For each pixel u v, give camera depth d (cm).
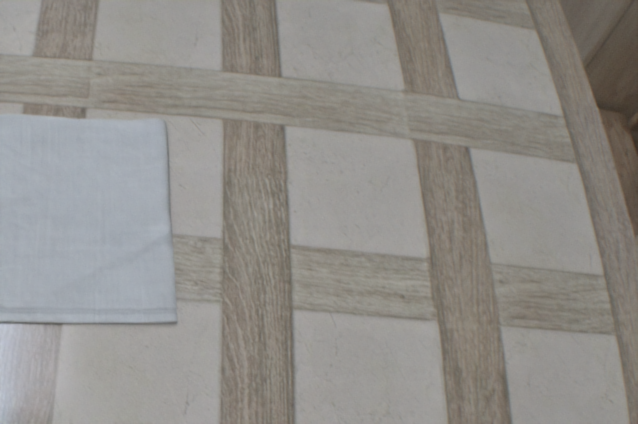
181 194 54.9
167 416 47.7
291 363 49.2
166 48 61.2
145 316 50.2
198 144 56.9
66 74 60.0
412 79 60.2
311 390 48.4
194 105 58.6
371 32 62.5
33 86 59.4
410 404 47.9
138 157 55.6
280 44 61.6
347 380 48.7
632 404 47.4
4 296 50.9
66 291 51.1
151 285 51.2
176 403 48.1
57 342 49.9
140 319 50.2
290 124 57.8
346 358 49.3
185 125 57.7
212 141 57.1
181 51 61.1
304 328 50.3
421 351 49.5
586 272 52.2
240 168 56.0
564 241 53.4
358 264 52.4
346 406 47.9
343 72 60.3
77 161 55.7
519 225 53.9
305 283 51.8
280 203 54.6
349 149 56.8
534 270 52.2
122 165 55.5
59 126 56.4
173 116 58.1
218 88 59.4
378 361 49.2
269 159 56.4
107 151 56.1
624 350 49.3
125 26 62.3
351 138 57.3
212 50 61.2
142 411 47.9
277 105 58.7
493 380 48.5
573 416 47.2
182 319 50.6
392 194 55.1
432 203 54.7
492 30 63.2
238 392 48.4
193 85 59.5
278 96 59.1
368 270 52.2
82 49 61.2
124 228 53.2
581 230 53.8
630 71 131.4
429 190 55.2
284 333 50.2
